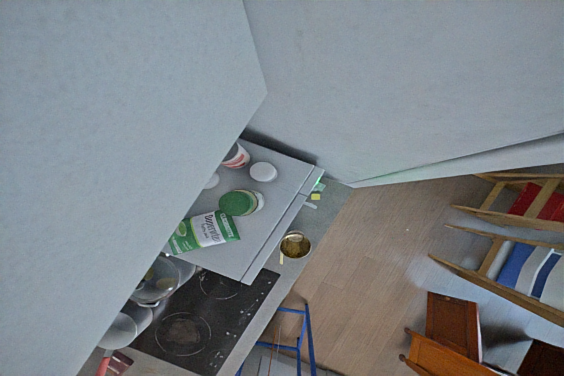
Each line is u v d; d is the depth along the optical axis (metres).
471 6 0.103
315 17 0.141
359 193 1.684
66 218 0.106
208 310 0.749
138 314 0.697
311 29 0.152
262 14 0.155
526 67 0.123
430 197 1.679
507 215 1.320
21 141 0.074
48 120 0.077
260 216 0.514
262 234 0.511
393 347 1.614
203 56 0.124
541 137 0.189
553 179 1.284
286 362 1.547
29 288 0.111
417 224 1.668
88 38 0.073
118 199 0.130
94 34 0.074
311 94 0.245
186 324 0.747
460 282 1.640
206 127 0.170
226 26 0.127
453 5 0.105
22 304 0.113
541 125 0.163
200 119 0.157
